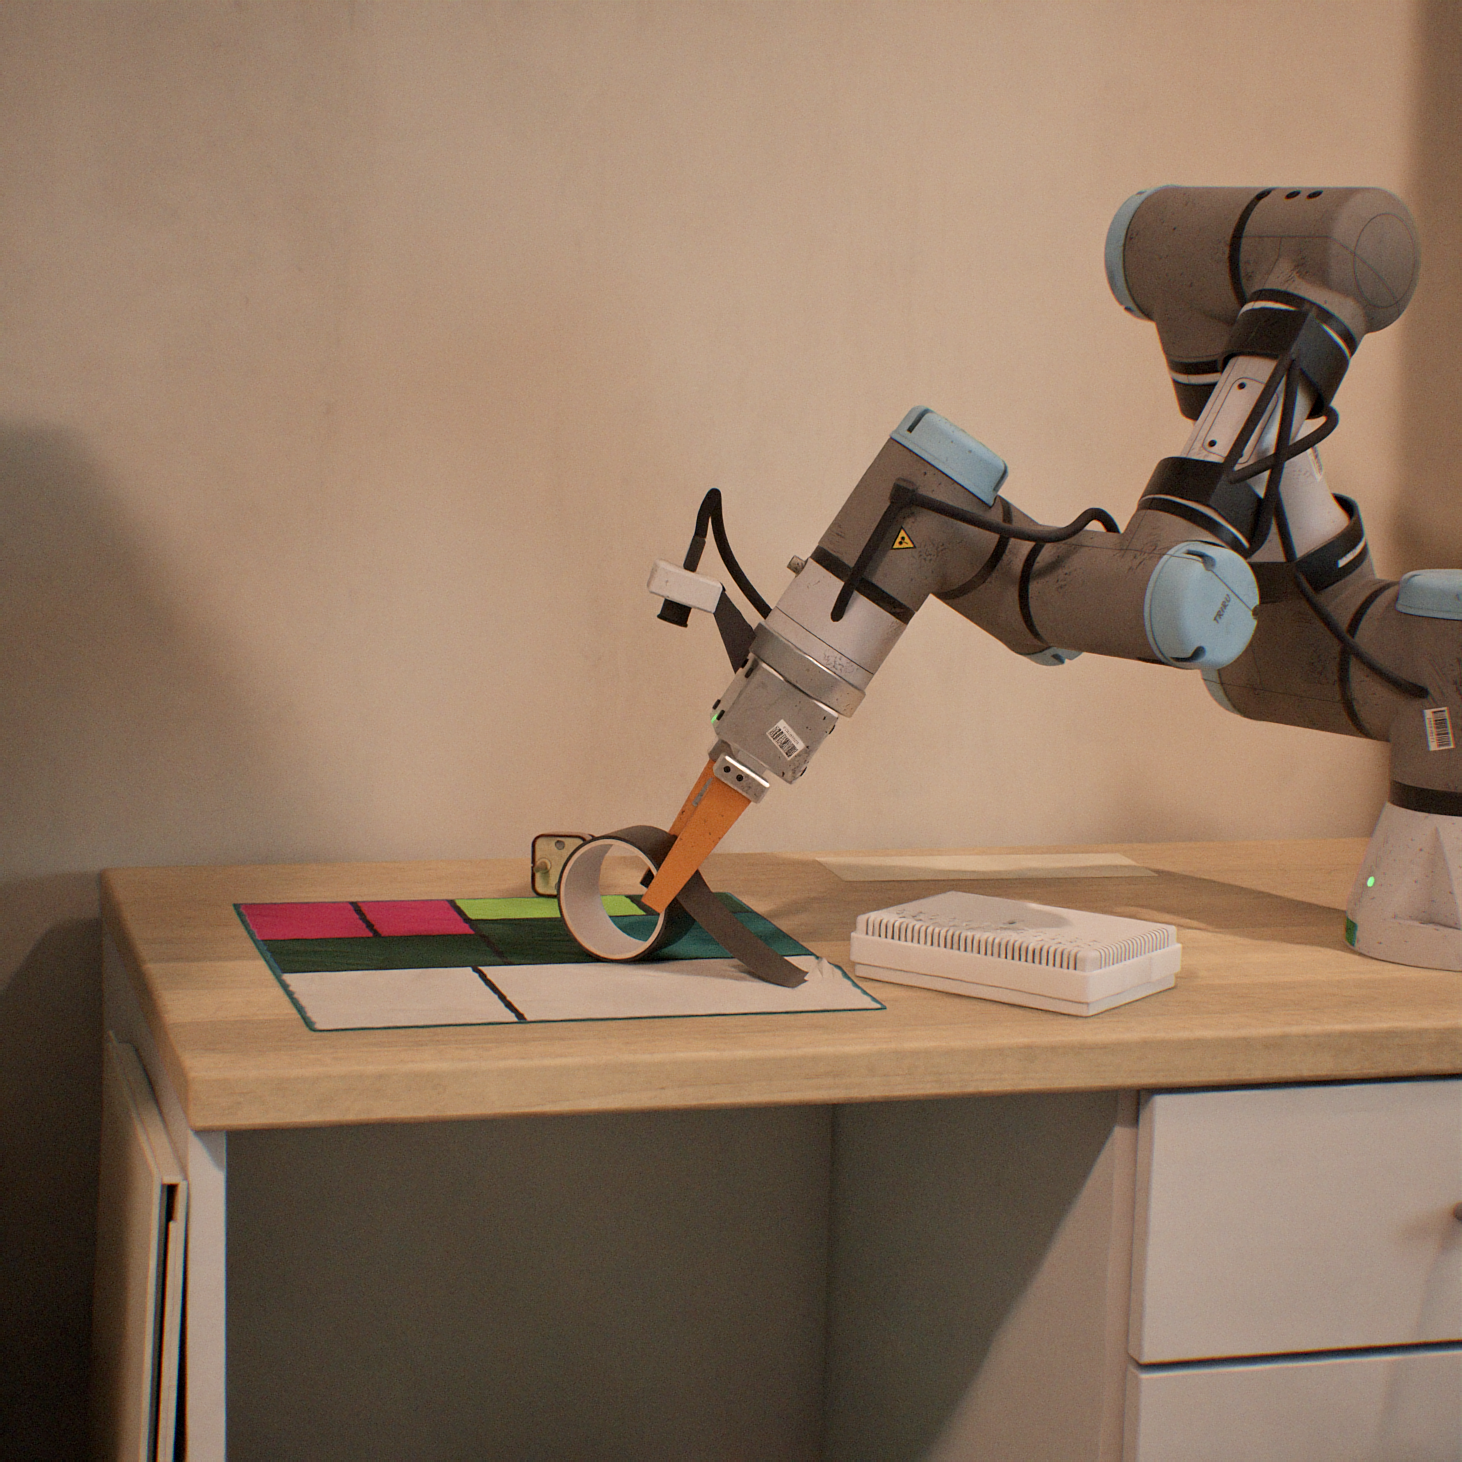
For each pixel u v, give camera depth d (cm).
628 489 199.5
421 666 197.6
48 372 189.0
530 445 197.4
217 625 193.8
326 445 194.1
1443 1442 166.0
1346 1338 163.6
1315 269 166.5
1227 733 212.7
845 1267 203.7
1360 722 180.3
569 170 195.7
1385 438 212.8
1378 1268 163.5
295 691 195.7
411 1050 150.4
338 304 193.1
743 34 197.4
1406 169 210.5
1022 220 203.9
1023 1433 173.4
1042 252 204.6
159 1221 148.4
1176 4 204.6
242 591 193.9
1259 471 163.6
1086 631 165.5
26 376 188.7
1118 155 205.0
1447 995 167.7
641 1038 153.9
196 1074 145.3
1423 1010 164.2
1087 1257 164.2
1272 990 167.9
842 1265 204.3
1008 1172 175.2
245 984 162.8
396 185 193.0
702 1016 158.7
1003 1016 160.5
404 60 192.1
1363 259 166.4
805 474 202.4
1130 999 164.1
